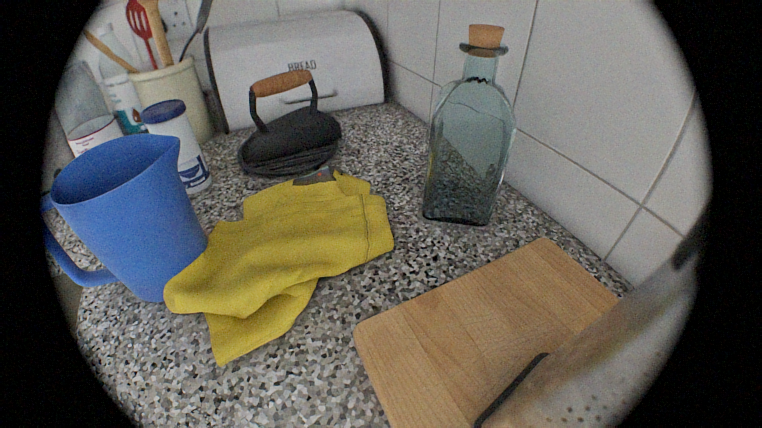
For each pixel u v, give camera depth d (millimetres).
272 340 266
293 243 325
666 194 243
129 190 216
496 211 401
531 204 411
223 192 445
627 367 88
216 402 221
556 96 330
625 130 267
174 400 218
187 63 491
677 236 239
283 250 321
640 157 260
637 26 223
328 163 504
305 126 488
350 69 647
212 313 284
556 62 316
